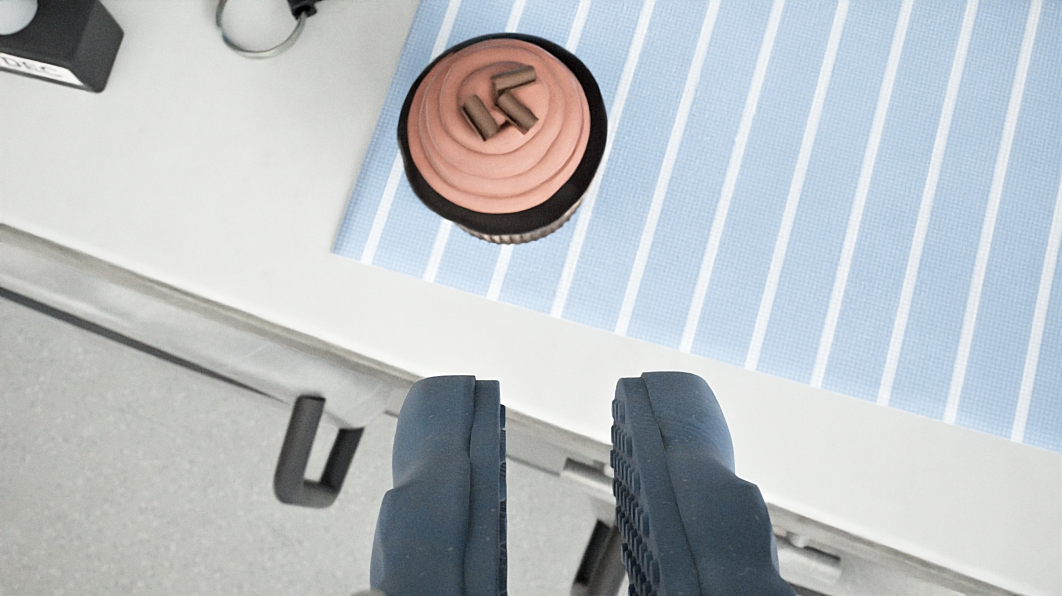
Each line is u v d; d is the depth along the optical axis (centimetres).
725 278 34.9
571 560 123.2
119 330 57.1
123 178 35.8
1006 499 33.5
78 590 122.3
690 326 34.5
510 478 125.3
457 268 35.0
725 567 10.7
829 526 33.5
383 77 36.6
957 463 33.7
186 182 35.7
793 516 33.5
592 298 34.7
